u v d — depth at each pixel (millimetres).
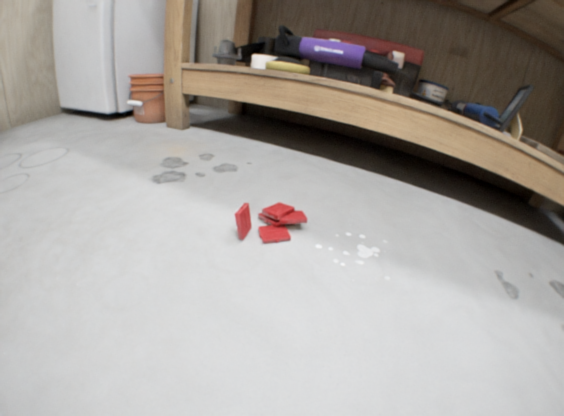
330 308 266
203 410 155
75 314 194
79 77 763
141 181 453
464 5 576
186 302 243
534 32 463
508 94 722
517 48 608
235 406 163
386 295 293
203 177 506
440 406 167
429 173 825
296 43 595
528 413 137
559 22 311
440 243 419
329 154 788
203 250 317
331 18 867
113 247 289
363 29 847
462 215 551
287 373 195
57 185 391
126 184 435
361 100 554
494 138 459
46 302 192
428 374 199
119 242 299
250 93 651
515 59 636
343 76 736
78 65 732
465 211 578
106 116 924
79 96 819
